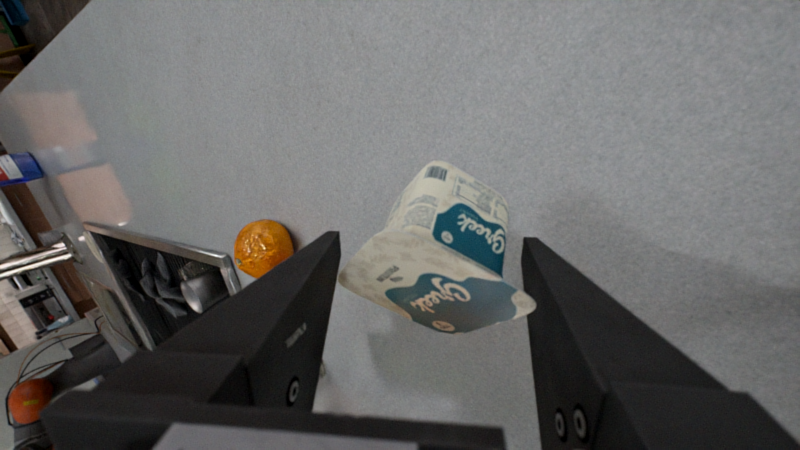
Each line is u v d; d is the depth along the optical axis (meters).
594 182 0.194
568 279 0.108
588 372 0.077
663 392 0.066
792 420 0.185
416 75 0.230
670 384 0.071
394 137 0.259
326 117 0.291
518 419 0.299
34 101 0.763
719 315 0.185
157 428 0.058
